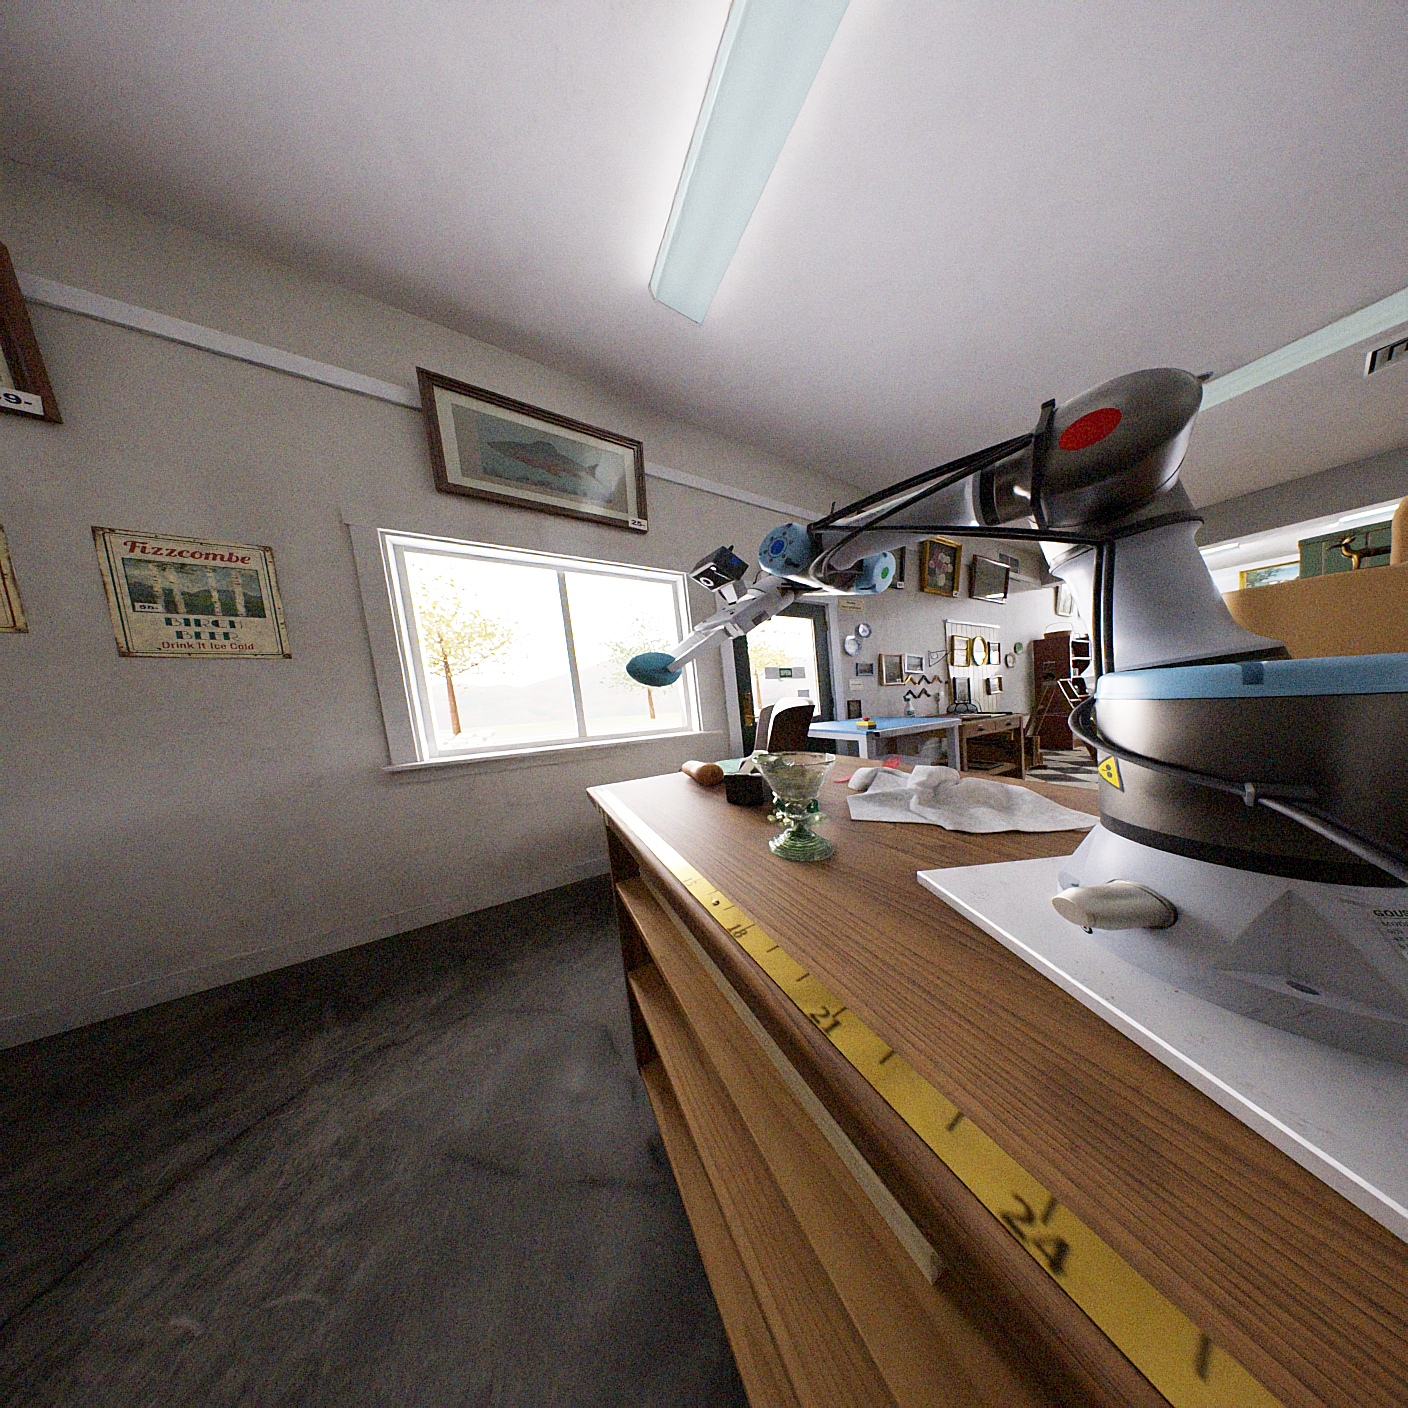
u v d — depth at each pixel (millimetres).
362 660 1274
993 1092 132
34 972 955
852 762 772
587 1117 692
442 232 1111
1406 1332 80
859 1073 141
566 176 1010
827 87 888
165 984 1056
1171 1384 75
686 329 1443
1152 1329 81
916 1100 130
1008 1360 175
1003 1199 103
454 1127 689
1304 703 136
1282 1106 114
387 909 1318
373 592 1273
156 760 1051
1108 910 164
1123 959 177
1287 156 1057
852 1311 191
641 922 546
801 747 1106
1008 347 1604
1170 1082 131
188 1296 502
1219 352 1693
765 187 1055
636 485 1723
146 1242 558
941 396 1852
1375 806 132
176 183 980
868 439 2135
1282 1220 97
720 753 2046
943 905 246
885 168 1032
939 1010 166
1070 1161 111
